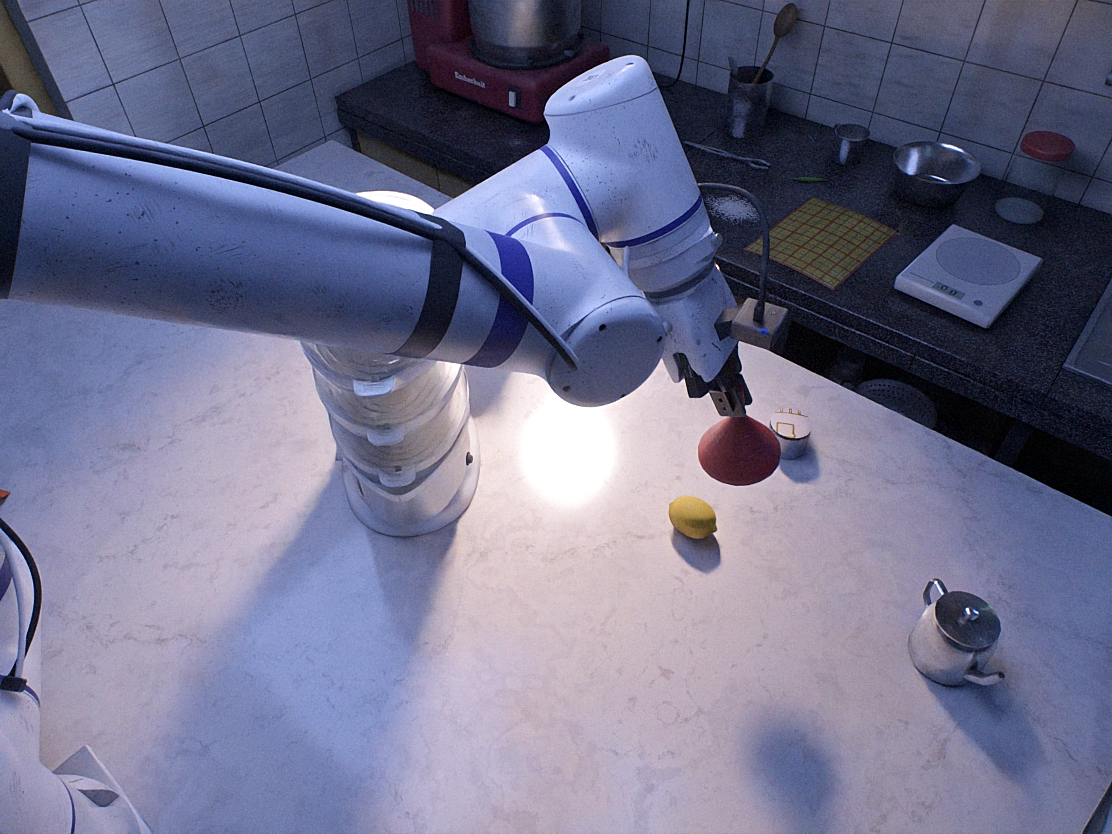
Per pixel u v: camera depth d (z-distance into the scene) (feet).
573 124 2.239
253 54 5.939
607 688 3.169
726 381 2.770
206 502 3.851
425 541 3.670
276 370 4.485
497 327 1.803
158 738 3.068
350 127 6.852
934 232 5.110
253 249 1.464
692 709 3.104
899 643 3.276
